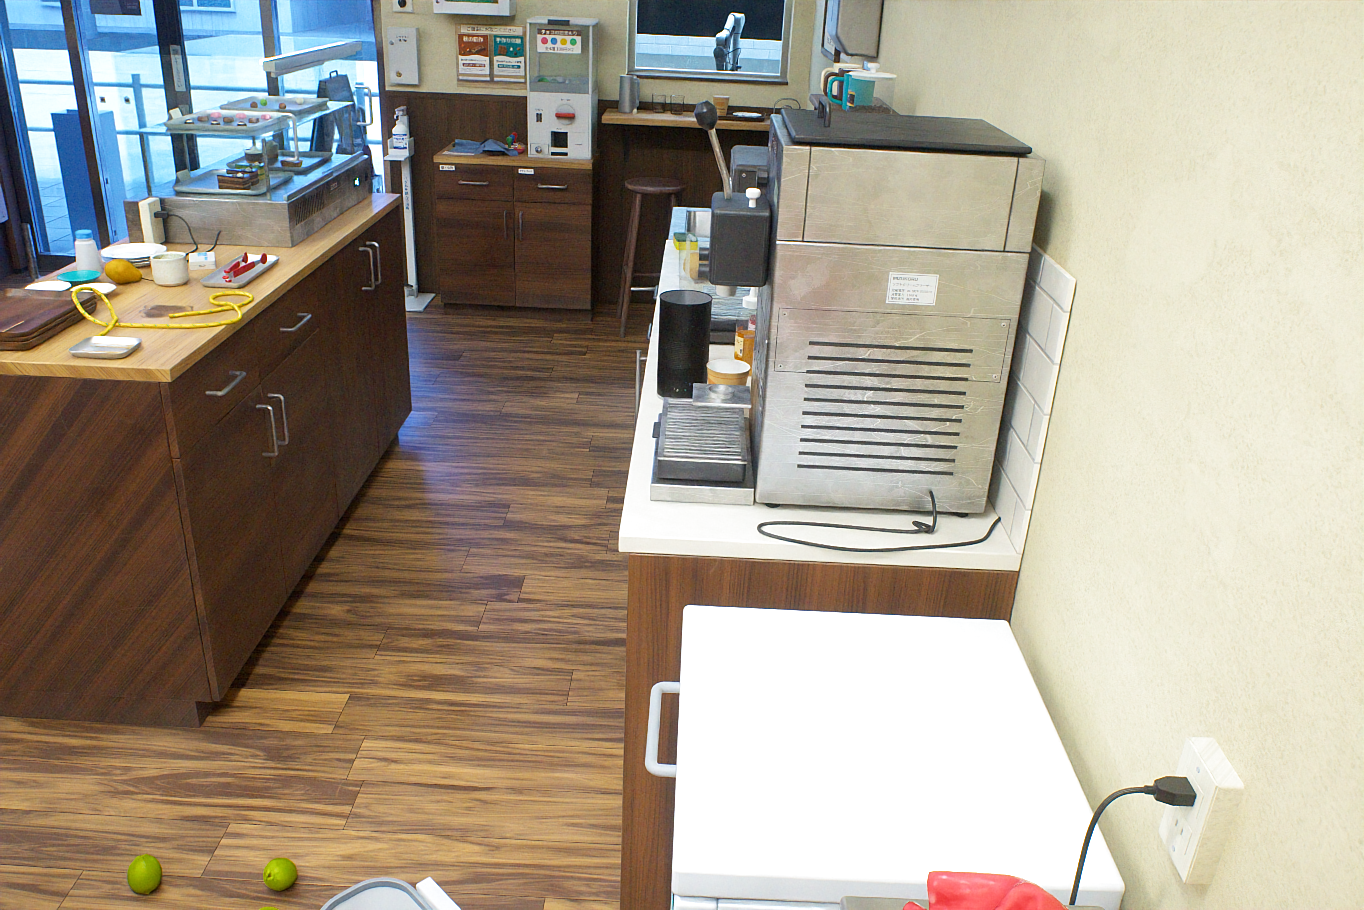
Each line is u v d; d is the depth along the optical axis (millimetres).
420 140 5509
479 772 2452
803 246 1535
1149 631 1175
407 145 5319
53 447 2246
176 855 2182
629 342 5242
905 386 1618
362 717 2608
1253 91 1002
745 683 1385
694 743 1274
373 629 2948
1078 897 1104
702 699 1351
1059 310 1483
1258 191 986
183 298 2596
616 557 3361
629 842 1870
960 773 1245
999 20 1897
